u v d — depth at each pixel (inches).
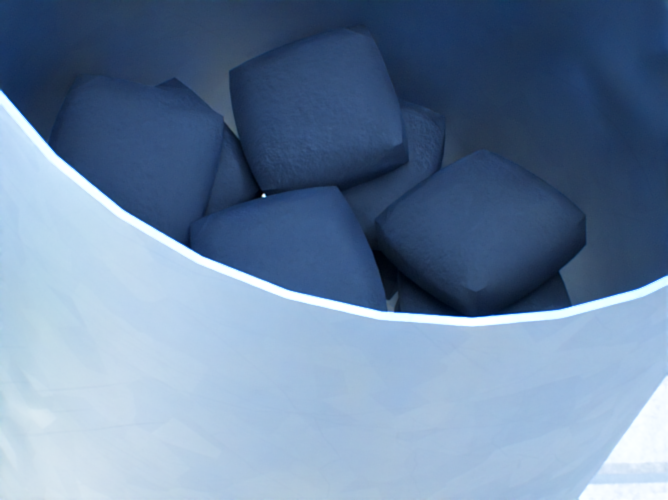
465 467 14.71
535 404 13.92
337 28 21.50
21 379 15.89
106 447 15.52
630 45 18.86
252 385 13.46
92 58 20.54
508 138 21.65
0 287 14.97
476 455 14.52
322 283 18.77
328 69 20.33
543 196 19.85
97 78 19.80
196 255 12.32
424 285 19.90
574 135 20.51
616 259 20.28
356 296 18.78
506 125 21.52
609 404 14.87
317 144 20.01
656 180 19.03
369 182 20.76
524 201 19.78
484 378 13.20
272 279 18.73
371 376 13.04
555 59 20.10
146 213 19.38
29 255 13.94
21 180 13.19
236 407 13.85
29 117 20.28
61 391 15.29
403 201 20.05
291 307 12.36
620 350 13.63
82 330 14.11
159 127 19.51
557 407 14.17
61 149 19.55
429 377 13.06
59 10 19.16
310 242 18.99
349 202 20.75
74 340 14.36
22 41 18.82
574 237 19.88
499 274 19.32
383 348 12.67
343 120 20.03
